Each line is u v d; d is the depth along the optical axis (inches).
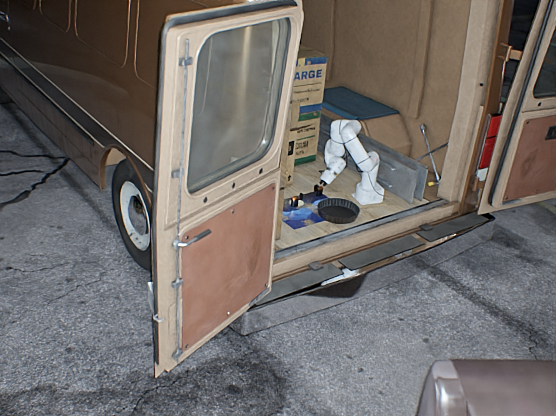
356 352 123.62
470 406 56.89
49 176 181.70
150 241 133.52
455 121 134.02
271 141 90.68
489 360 61.27
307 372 117.49
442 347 127.04
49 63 159.42
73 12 140.20
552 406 57.59
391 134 155.62
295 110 134.55
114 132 132.11
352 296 118.44
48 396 107.27
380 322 132.76
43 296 131.67
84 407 105.72
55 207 165.78
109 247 150.51
